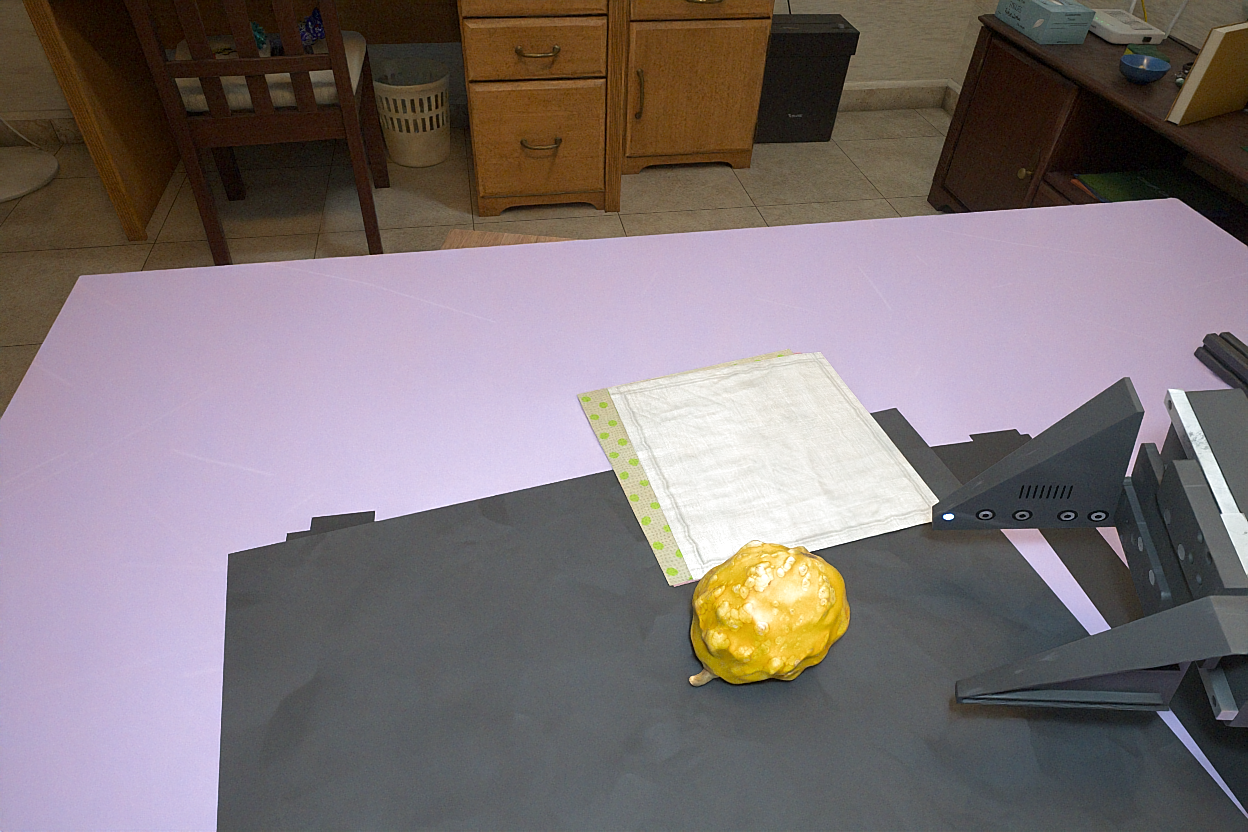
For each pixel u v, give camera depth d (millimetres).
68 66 1848
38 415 499
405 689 372
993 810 341
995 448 508
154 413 504
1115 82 1773
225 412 507
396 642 390
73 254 2097
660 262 659
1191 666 397
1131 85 1763
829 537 445
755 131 2518
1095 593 428
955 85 2989
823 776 349
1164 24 2090
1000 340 596
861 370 563
